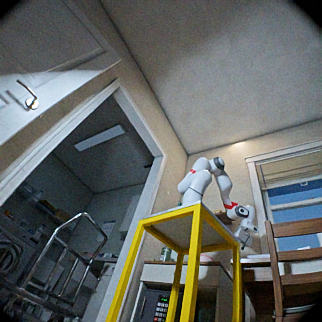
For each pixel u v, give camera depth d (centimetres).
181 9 181.1
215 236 92.2
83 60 124.8
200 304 139.6
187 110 259.1
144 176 374.4
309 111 217.4
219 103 241.9
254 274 92.7
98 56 138.2
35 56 93.4
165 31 199.5
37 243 249.4
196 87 235.1
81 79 115.4
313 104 210.3
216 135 274.9
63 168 405.2
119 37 209.3
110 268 193.2
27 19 95.4
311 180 173.3
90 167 394.8
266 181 200.8
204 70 218.9
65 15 124.2
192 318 48.2
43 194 352.3
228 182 140.3
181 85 237.8
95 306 165.4
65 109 122.1
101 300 167.8
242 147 259.1
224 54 201.7
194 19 185.0
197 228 68.5
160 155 232.2
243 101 232.4
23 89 82.3
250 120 247.0
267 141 242.2
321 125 211.3
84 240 344.6
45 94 91.2
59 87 99.7
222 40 192.5
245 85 218.7
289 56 184.5
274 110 229.5
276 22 166.4
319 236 90.1
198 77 226.2
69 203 397.1
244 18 172.8
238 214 131.4
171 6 181.0
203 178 109.9
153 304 120.8
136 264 144.2
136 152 335.0
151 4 183.4
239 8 167.7
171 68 226.3
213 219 80.2
